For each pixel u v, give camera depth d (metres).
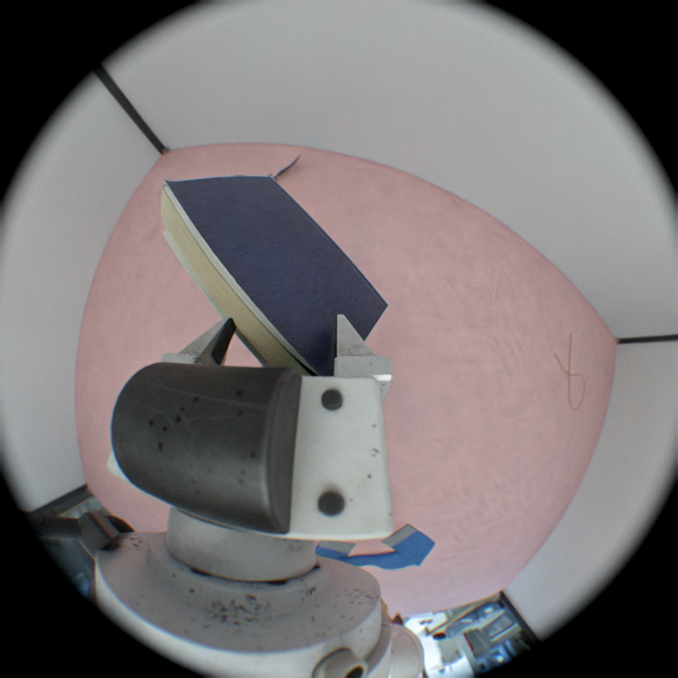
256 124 0.281
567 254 0.289
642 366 0.209
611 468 0.215
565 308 0.344
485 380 0.325
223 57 0.097
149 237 0.319
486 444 0.318
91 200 0.201
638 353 0.236
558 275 0.349
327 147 0.334
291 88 0.188
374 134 0.272
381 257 0.330
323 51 0.110
